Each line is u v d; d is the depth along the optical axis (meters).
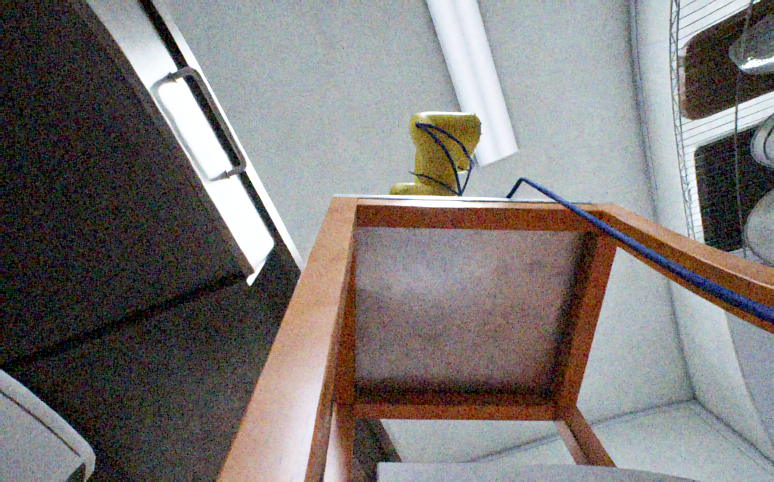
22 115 0.555
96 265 0.632
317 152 2.416
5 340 0.675
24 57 0.532
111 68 0.533
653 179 2.485
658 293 2.816
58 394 0.930
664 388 3.116
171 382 0.930
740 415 2.784
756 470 2.759
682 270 0.279
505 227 0.574
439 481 0.242
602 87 2.318
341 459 0.581
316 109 2.328
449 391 0.723
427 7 2.153
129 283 0.645
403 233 0.611
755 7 1.339
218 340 0.892
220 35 2.181
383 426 0.943
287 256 0.822
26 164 0.577
